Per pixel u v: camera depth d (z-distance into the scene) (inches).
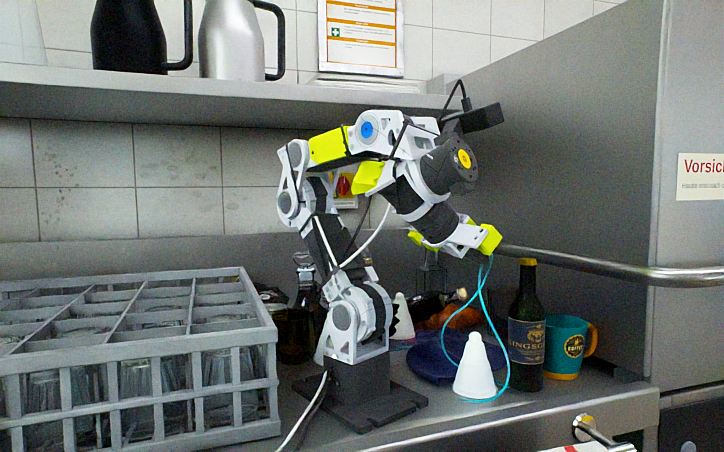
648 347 27.01
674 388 28.07
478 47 53.37
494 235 21.46
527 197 36.30
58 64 39.25
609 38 28.55
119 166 41.45
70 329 25.55
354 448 19.84
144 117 38.75
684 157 26.70
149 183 42.43
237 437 21.43
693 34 26.11
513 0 54.49
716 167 27.69
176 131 42.87
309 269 34.26
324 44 46.64
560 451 20.79
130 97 30.76
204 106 34.18
